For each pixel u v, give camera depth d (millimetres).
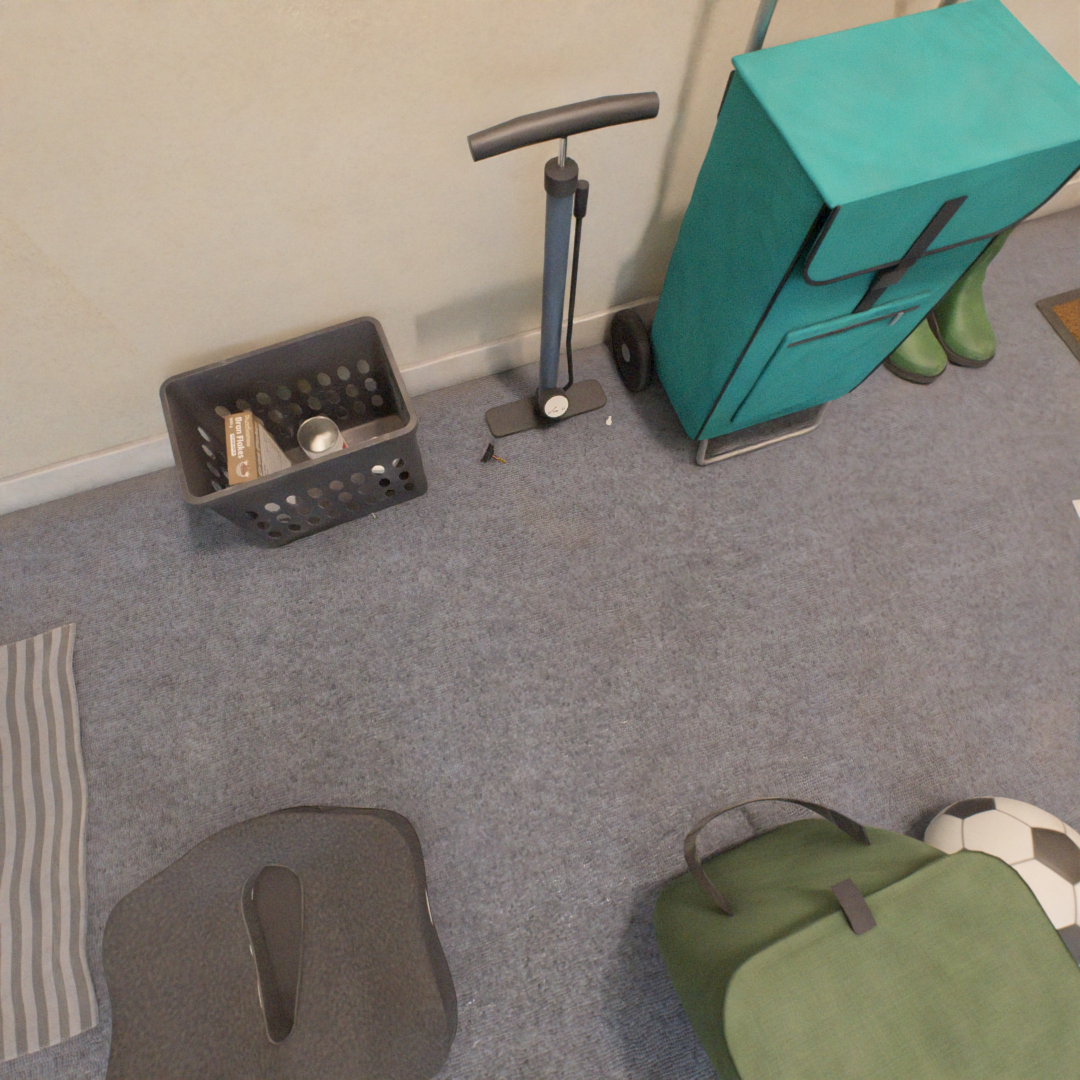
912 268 788
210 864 892
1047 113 647
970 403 1252
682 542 1145
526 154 846
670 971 759
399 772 1005
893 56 676
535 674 1061
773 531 1154
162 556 1132
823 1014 545
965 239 741
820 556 1137
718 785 1000
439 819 981
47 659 1057
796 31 812
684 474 1194
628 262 1116
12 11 545
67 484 1138
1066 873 767
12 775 996
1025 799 995
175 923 883
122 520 1156
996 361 1287
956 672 1064
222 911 898
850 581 1120
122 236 763
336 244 876
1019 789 1000
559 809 987
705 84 839
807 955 561
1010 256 1385
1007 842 804
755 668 1065
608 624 1091
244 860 898
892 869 623
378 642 1079
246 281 882
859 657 1073
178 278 842
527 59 730
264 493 936
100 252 772
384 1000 843
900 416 1240
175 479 1186
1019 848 794
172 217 762
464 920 933
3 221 701
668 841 971
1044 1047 535
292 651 1073
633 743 1022
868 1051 534
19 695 1040
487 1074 868
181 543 1141
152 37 594
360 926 887
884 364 1279
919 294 850
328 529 1152
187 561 1129
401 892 874
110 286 819
